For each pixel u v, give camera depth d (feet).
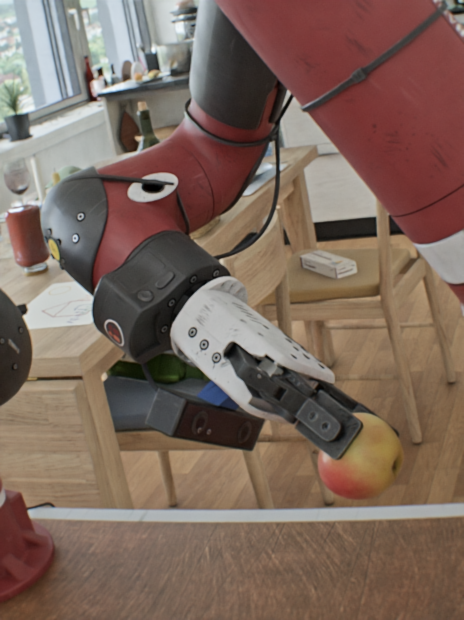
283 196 10.539
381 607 2.989
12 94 18.337
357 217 16.313
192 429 2.408
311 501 8.606
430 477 8.570
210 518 3.778
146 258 2.608
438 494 8.259
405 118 1.742
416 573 3.129
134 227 2.675
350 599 3.068
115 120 17.478
